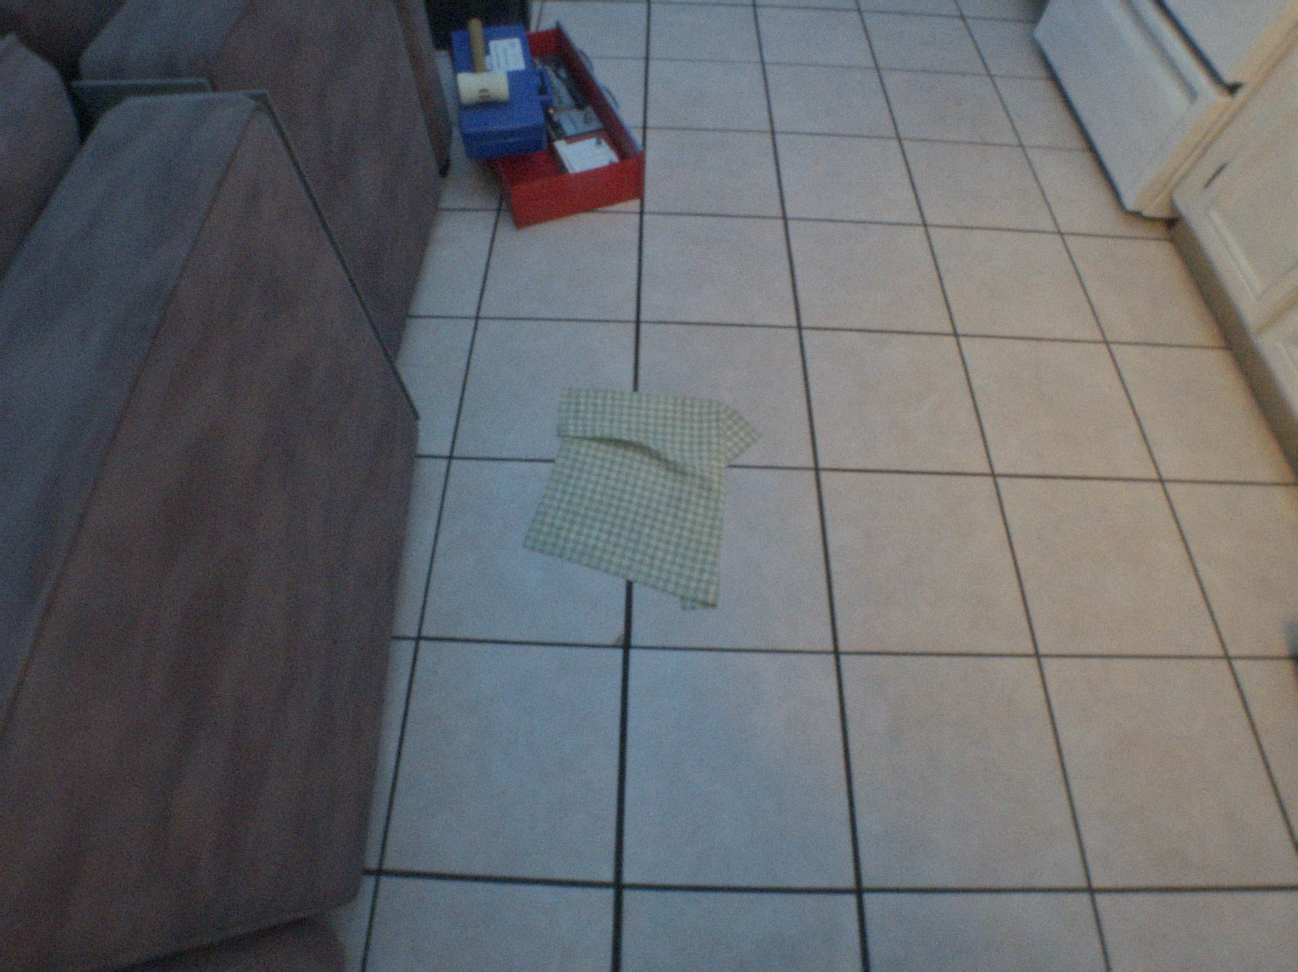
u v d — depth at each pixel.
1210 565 1.055
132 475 0.424
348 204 0.937
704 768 0.909
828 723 0.938
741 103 1.655
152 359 0.455
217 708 0.504
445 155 1.416
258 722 0.560
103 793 0.386
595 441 1.162
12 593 0.356
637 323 1.295
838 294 1.336
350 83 0.925
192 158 0.539
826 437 1.171
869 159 1.551
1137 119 1.384
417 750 0.917
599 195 1.424
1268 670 0.970
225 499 0.529
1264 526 1.090
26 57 0.546
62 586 0.372
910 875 0.843
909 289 1.346
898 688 0.962
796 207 1.463
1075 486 1.126
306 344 0.678
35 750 0.342
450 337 1.275
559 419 1.183
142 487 0.432
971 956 0.798
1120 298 1.344
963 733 0.930
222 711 0.510
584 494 1.112
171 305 0.477
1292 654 0.982
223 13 0.663
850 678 0.969
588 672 0.972
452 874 0.843
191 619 0.480
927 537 1.079
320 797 0.678
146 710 0.427
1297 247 1.065
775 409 1.199
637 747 0.922
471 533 1.078
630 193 1.450
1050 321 1.310
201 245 0.512
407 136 1.159
